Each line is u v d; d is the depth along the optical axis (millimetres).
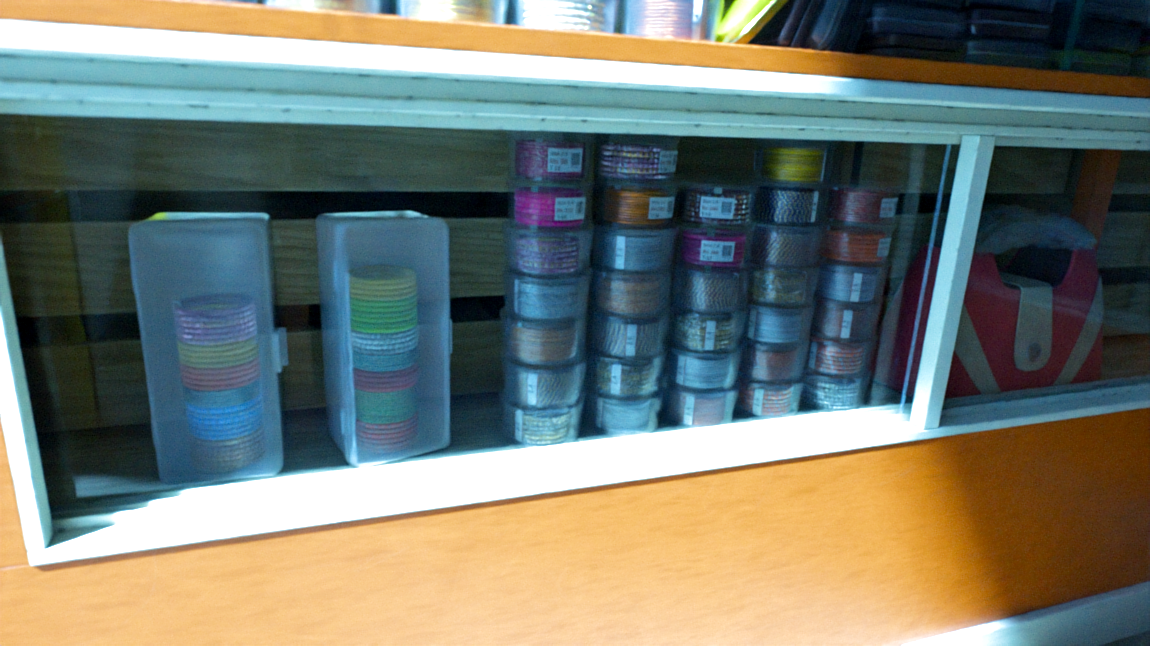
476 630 678
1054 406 886
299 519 586
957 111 700
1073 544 959
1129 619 1036
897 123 675
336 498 613
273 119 521
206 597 581
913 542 851
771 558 780
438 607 657
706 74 552
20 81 448
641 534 712
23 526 518
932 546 864
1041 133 737
